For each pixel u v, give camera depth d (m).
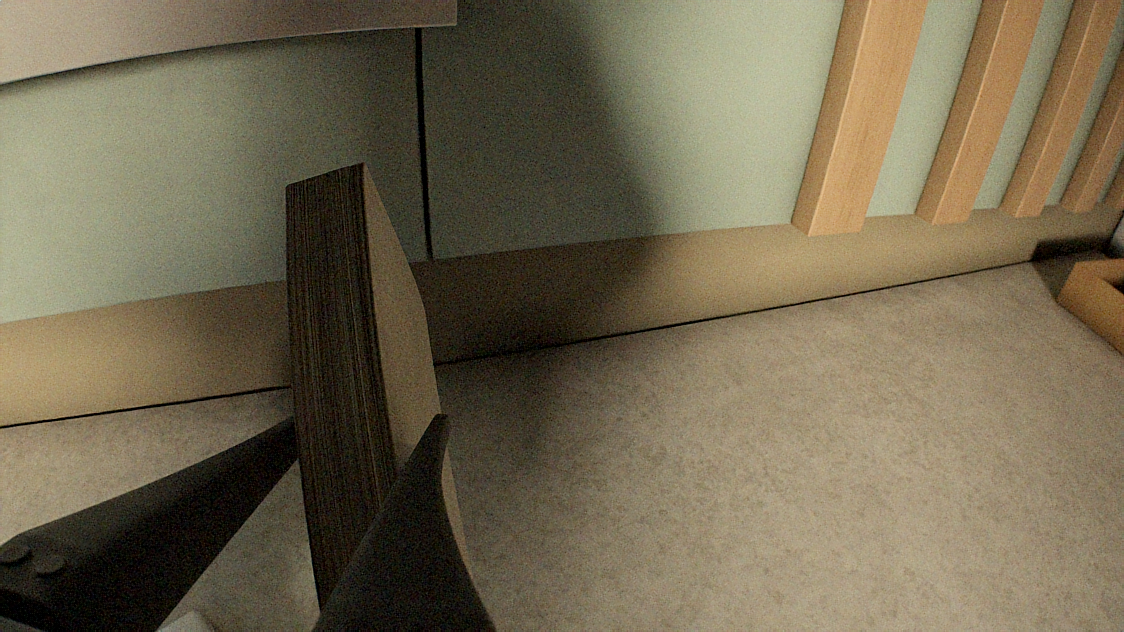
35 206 0.241
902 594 0.270
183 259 0.291
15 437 0.313
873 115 0.358
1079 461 0.348
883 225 0.498
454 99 0.293
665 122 0.341
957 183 0.432
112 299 0.287
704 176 0.374
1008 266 0.624
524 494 0.327
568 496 0.327
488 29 0.277
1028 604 0.256
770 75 0.343
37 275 0.260
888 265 0.537
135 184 0.257
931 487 0.334
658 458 0.354
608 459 0.352
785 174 0.395
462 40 0.276
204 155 0.264
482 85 0.294
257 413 0.362
